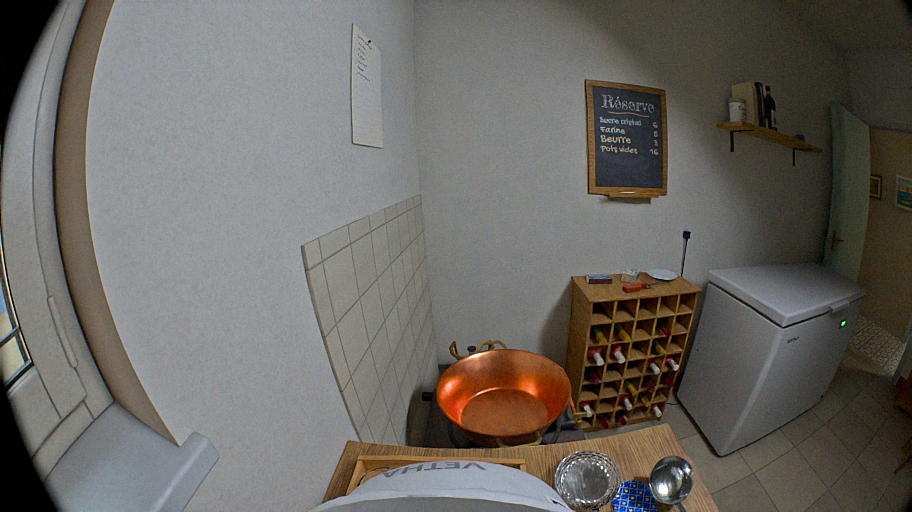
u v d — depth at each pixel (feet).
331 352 1.543
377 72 2.308
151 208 0.490
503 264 4.558
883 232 3.972
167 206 0.554
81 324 0.369
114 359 0.383
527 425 2.662
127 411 0.459
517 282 4.639
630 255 4.509
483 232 4.421
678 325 4.132
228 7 0.582
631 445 1.448
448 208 4.322
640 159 4.046
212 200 0.757
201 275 0.707
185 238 0.637
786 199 4.139
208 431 0.602
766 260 4.523
